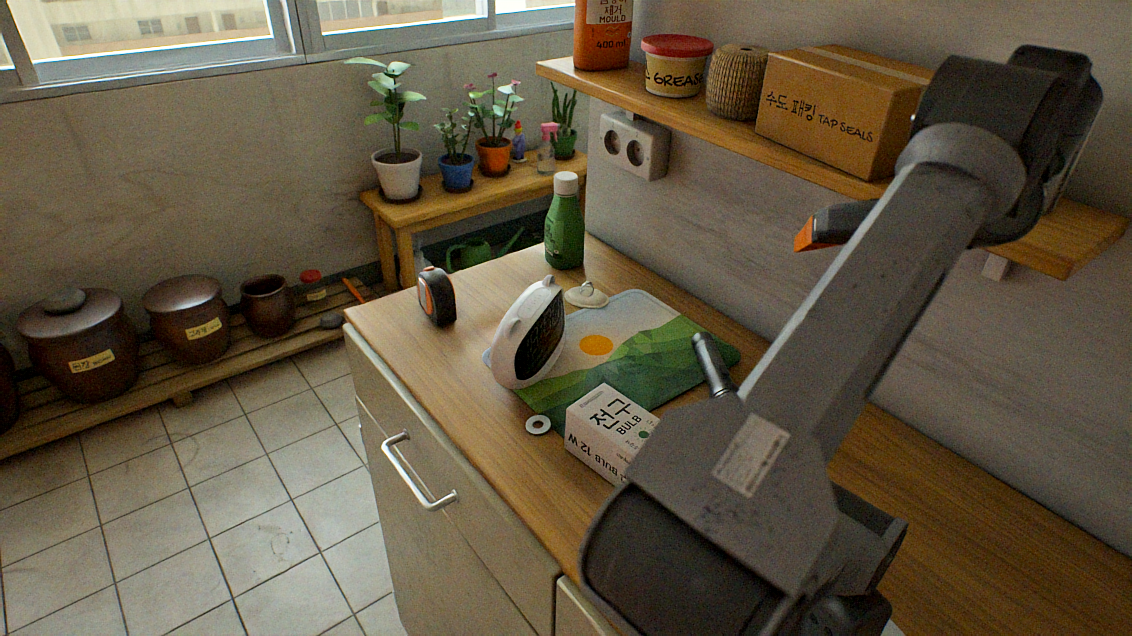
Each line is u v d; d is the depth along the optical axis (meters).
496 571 0.767
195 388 2.001
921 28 0.658
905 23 0.669
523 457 0.746
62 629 1.429
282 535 1.643
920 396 0.791
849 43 0.720
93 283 1.994
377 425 0.991
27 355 1.971
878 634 0.524
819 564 0.254
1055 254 0.511
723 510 0.260
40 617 1.450
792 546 0.245
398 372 0.862
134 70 1.866
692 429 0.280
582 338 0.931
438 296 0.924
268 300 2.114
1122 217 0.572
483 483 0.727
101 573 1.542
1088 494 0.677
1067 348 0.649
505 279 1.060
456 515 0.820
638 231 1.102
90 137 1.826
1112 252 0.594
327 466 1.833
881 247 0.301
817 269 0.848
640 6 0.939
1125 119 0.557
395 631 1.449
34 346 1.781
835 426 0.267
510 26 2.538
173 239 2.078
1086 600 0.620
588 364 0.883
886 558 0.462
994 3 0.603
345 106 2.226
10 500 1.704
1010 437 0.722
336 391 2.090
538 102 2.711
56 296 1.795
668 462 0.277
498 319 0.968
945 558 0.653
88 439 1.887
